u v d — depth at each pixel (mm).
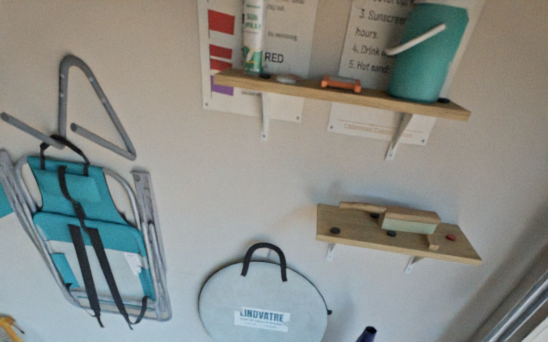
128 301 1399
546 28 697
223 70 764
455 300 1264
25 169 1096
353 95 699
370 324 1421
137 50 818
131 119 938
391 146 896
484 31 713
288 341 1483
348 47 759
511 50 729
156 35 792
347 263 1204
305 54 778
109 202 1099
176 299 1466
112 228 1151
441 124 849
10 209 1164
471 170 920
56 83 896
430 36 631
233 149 962
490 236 1055
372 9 708
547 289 995
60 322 1710
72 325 1715
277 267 1196
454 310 1302
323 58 782
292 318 1368
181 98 883
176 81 856
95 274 1359
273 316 1374
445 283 1212
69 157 1045
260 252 1219
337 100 709
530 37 710
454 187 959
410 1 692
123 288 1399
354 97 702
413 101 712
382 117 851
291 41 764
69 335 1788
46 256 1296
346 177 978
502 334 1157
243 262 1213
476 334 1375
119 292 1422
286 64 797
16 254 1391
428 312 1327
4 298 1623
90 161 1046
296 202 1057
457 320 1338
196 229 1181
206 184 1052
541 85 766
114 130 967
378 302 1323
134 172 1018
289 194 1040
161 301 1416
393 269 1197
